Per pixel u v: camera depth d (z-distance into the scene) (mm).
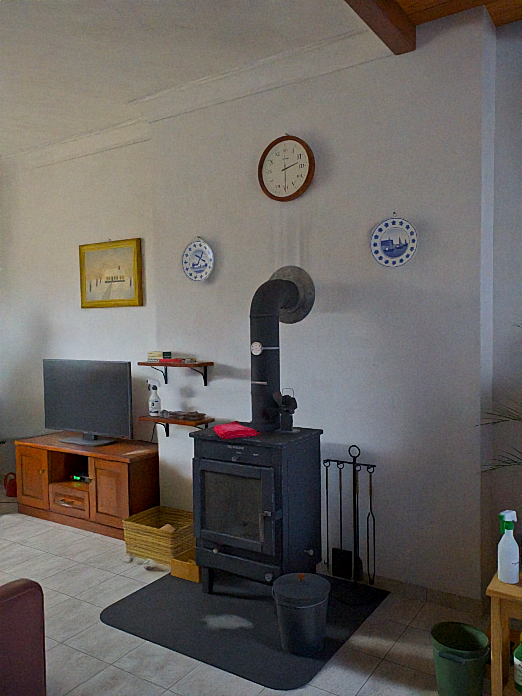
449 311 2715
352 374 3001
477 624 2631
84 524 3897
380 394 2923
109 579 3148
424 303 2777
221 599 2884
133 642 2523
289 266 3167
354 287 2970
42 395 4790
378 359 2919
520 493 2813
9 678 1672
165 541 3284
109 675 2292
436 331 2753
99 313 4368
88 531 3881
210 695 2157
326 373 3082
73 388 4187
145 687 2212
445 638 2220
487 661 2280
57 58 3039
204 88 3356
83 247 4381
